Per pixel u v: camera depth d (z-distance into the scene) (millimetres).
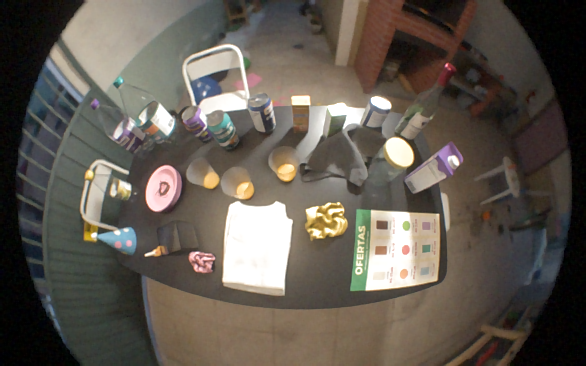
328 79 1590
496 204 1032
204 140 477
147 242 390
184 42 1351
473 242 952
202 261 353
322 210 391
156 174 429
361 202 413
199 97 1297
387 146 316
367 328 847
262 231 383
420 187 367
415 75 1360
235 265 352
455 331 660
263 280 339
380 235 382
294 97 382
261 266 358
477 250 917
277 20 2407
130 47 622
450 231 1023
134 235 393
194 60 1699
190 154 482
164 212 422
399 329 807
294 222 404
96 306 339
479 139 1334
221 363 751
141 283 902
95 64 345
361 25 1117
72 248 310
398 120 498
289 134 485
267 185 437
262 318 915
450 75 209
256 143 480
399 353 714
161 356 684
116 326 426
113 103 650
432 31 625
